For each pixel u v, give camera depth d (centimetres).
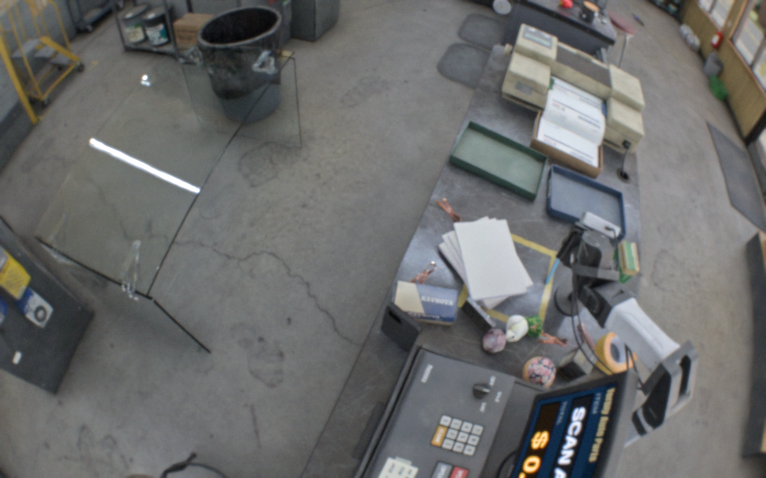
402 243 221.2
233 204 225.5
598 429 47.0
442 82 299.9
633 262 96.7
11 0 195.7
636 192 124.1
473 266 97.0
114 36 335.5
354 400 83.2
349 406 82.4
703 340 199.2
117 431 148.4
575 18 200.7
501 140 127.1
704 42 474.1
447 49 327.5
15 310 114.2
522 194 116.0
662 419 46.1
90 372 161.7
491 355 90.9
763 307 198.7
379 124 267.8
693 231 249.4
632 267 95.8
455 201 113.3
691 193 272.6
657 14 563.0
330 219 225.4
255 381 175.4
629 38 429.3
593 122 125.7
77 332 166.0
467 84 301.0
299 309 196.8
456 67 312.0
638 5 556.7
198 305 191.8
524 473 57.5
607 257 65.2
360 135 260.9
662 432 166.6
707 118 356.3
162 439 152.0
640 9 542.6
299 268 208.4
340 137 258.6
